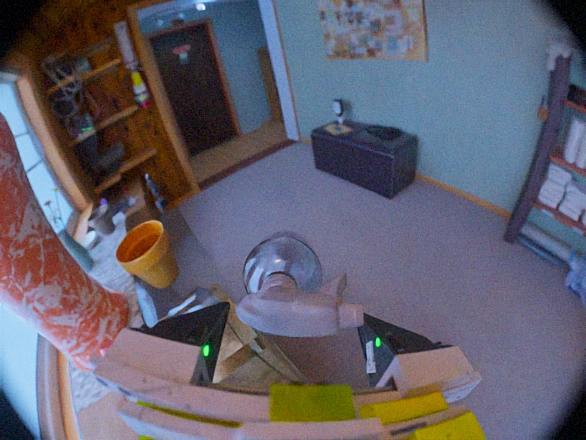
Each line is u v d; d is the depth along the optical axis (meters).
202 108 3.270
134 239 0.498
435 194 1.755
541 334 0.698
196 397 0.064
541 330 0.713
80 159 1.245
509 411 0.512
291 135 3.149
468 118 1.292
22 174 0.217
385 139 1.672
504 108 1.024
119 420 0.247
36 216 0.249
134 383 0.061
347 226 1.661
